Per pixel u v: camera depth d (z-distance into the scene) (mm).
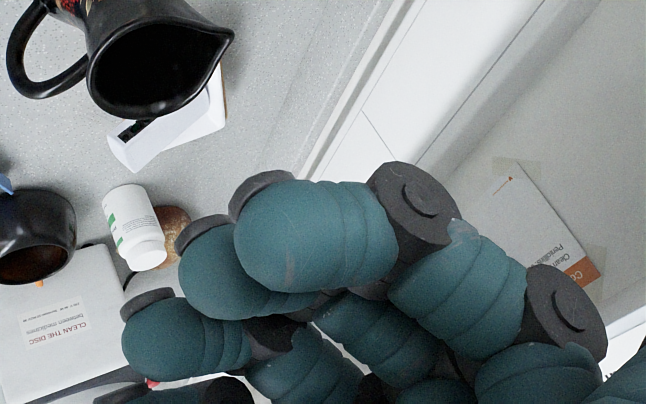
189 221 671
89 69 237
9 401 505
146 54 298
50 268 541
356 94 521
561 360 60
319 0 485
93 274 611
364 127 453
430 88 381
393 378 81
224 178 677
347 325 78
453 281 64
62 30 374
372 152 452
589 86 324
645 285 238
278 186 59
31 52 375
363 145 460
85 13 257
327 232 57
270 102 587
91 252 626
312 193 58
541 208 373
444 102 373
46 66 393
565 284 70
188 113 449
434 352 79
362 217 60
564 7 285
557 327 63
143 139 418
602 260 342
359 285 65
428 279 64
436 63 370
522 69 329
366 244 61
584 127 333
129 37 306
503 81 331
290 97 584
